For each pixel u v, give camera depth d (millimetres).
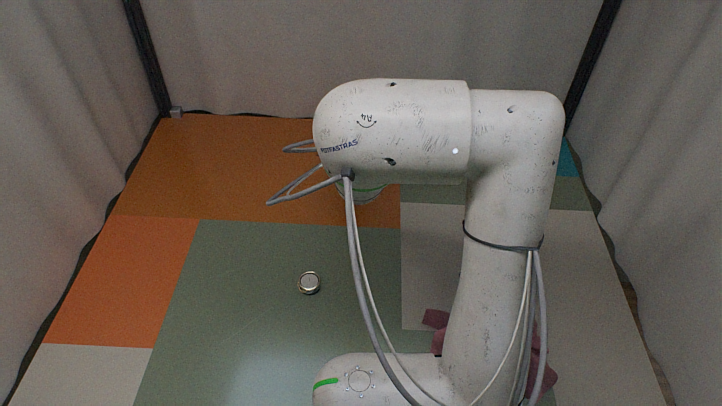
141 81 1386
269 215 1234
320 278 1078
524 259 602
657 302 997
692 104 925
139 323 1019
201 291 1076
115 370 948
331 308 1056
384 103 528
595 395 941
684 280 915
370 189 659
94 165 1169
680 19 971
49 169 1000
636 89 1112
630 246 1110
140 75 1377
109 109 1222
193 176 1323
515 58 1350
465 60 1367
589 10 1245
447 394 685
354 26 1309
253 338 1003
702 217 891
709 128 869
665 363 969
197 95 1489
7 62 871
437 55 1355
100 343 986
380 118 524
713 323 845
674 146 975
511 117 538
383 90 537
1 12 861
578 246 1193
